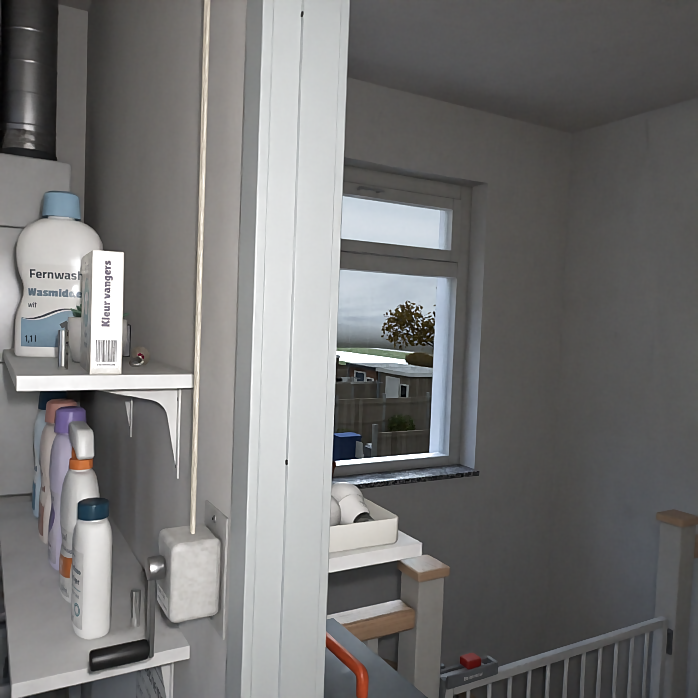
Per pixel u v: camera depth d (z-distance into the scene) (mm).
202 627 810
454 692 1422
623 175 2515
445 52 1964
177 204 937
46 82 1564
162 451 998
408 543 841
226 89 753
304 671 683
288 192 648
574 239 2719
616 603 2520
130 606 958
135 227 1194
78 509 864
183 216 908
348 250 2325
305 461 669
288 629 671
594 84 2176
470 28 1798
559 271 2749
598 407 2604
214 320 782
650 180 2413
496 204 2554
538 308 2701
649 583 2397
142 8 1162
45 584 1023
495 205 2552
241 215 670
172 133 967
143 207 1136
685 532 1793
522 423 2694
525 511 2732
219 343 765
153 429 1051
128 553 1167
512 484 2686
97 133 1608
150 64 1101
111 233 1416
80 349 922
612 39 1832
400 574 2427
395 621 1321
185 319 893
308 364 664
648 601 2400
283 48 637
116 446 1335
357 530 806
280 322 652
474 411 2580
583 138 2684
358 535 807
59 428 1085
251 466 646
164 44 1016
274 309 648
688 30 1759
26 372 775
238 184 714
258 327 641
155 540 1031
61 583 974
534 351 2704
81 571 850
